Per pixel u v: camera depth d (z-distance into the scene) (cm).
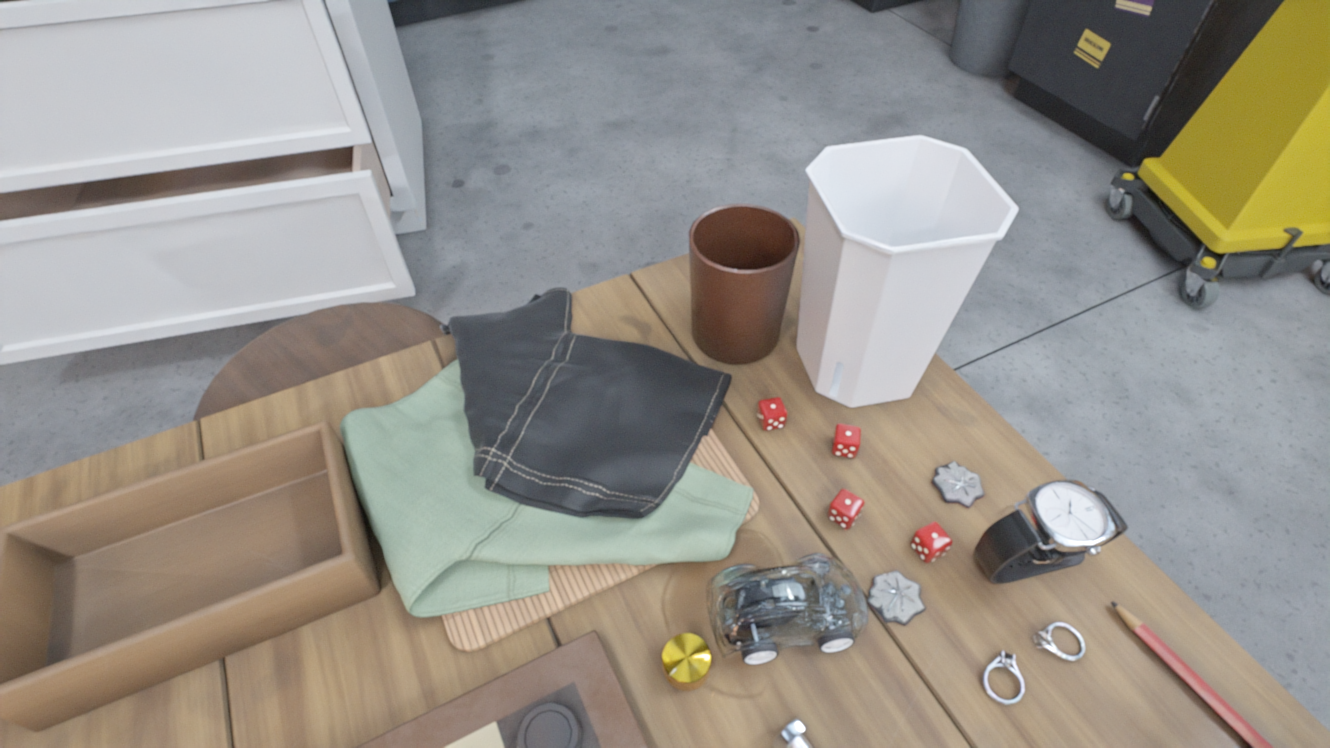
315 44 114.8
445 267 168.3
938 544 39.7
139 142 119.4
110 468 45.5
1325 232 150.2
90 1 102.7
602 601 39.4
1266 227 150.1
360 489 41.8
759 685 36.4
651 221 179.0
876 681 36.4
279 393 49.4
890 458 45.3
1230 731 34.7
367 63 138.7
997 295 160.0
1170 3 163.4
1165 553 118.7
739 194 186.1
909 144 43.3
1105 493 126.4
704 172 192.8
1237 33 169.0
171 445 46.6
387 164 154.8
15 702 33.0
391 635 38.3
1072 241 172.1
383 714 35.7
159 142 120.1
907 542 41.5
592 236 175.3
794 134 204.8
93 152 118.8
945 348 149.6
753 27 250.9
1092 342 150.3
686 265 57.8
